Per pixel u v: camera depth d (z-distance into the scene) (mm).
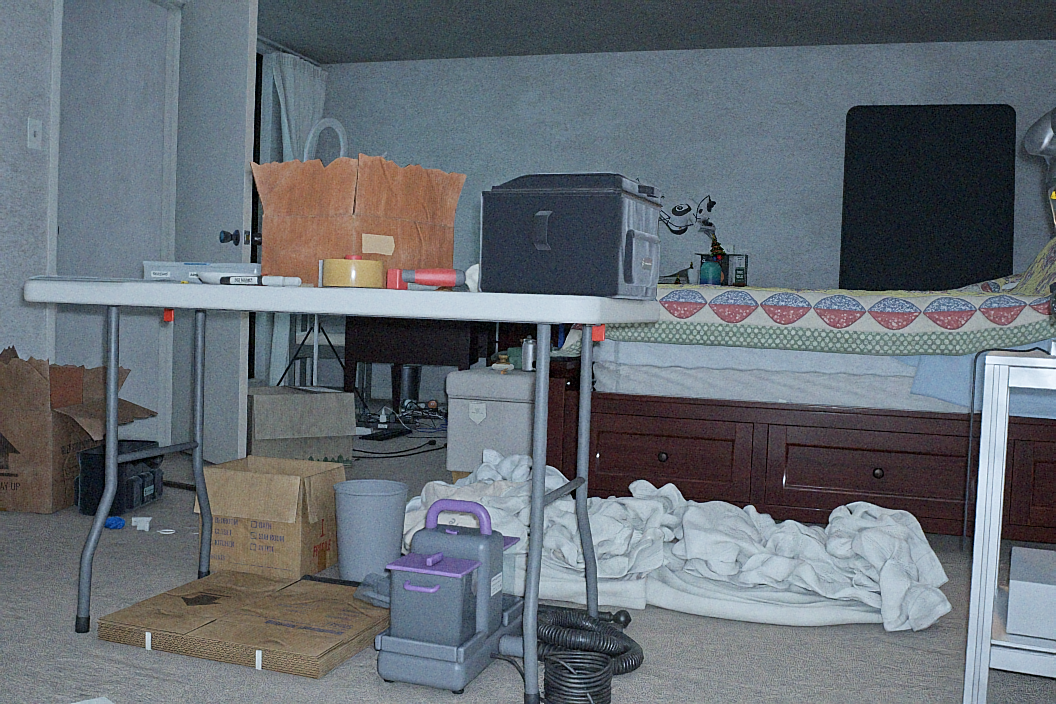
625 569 2461
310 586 2392
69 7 4985
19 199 3727
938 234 6006
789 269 6580
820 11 5738
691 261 6765
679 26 6174
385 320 5204
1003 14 5616
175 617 2119
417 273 1888
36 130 3781
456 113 7216
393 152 7369
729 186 6674
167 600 2234
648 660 2103
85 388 3729
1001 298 3142
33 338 3830
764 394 3347
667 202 6798
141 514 3300
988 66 6181
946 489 3106
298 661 1942
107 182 4950
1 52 3604
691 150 6738
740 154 6645
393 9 6023
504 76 7101
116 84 4916
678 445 3347
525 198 1809
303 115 7221
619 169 6885
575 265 1779
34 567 2615
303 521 2592
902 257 6050
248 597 2283
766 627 2348
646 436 3377
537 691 1809
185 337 4548
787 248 6579
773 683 1990
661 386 3443
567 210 1782
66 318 5051
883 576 2318
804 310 3276
